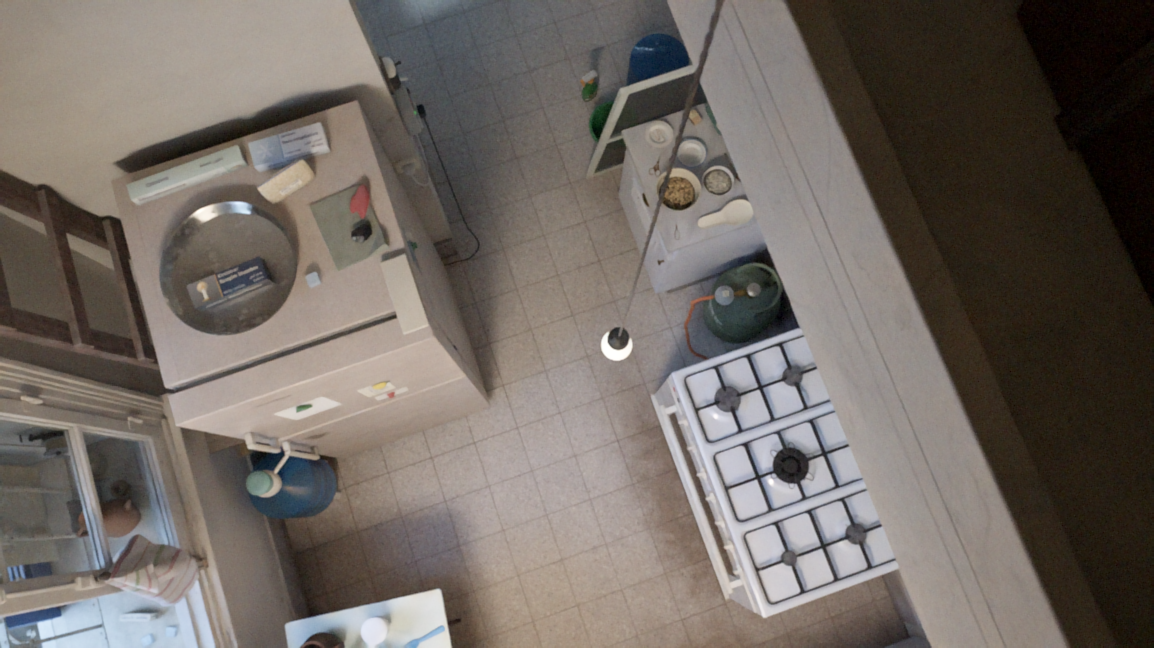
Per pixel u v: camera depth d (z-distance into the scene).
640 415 4.083
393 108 2.708
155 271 2.355
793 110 0.894
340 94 2.527
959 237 0.908
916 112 0.935
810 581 3.065
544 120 4.368
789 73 0.873
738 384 3.195
